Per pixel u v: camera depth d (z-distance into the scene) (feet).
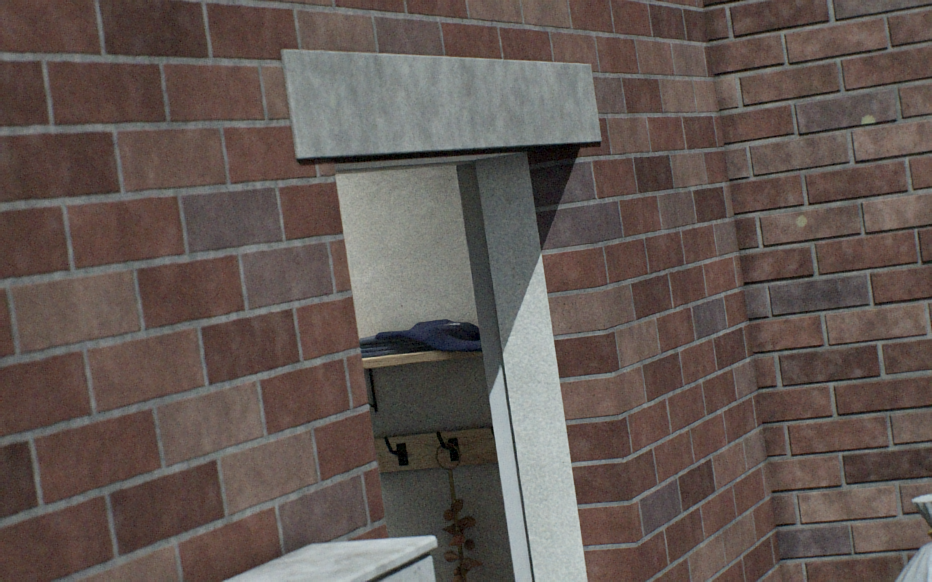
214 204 7.478
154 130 7.153
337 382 8.208
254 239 7.723
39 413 6.332
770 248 13.723
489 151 10.372
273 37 8.048
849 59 13.361
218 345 7.388
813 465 13.717
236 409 7.451
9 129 6.356
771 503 13.829
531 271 11.340
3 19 6.388
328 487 8.031
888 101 13.274
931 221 13.227
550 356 11.339
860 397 13.537
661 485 11.741
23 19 6.490
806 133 13.537
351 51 8.679
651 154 12.294
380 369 15.031
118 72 6.979
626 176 11.813
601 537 11.309
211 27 7.605
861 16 13.310
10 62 6.399
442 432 14.802
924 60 13.150
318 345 8.096
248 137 7.770
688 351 12.504
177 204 7.240
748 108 13.697
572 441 11.330
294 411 7.852
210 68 7.564
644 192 12.082
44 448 6.334
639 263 11.842
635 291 11.717
